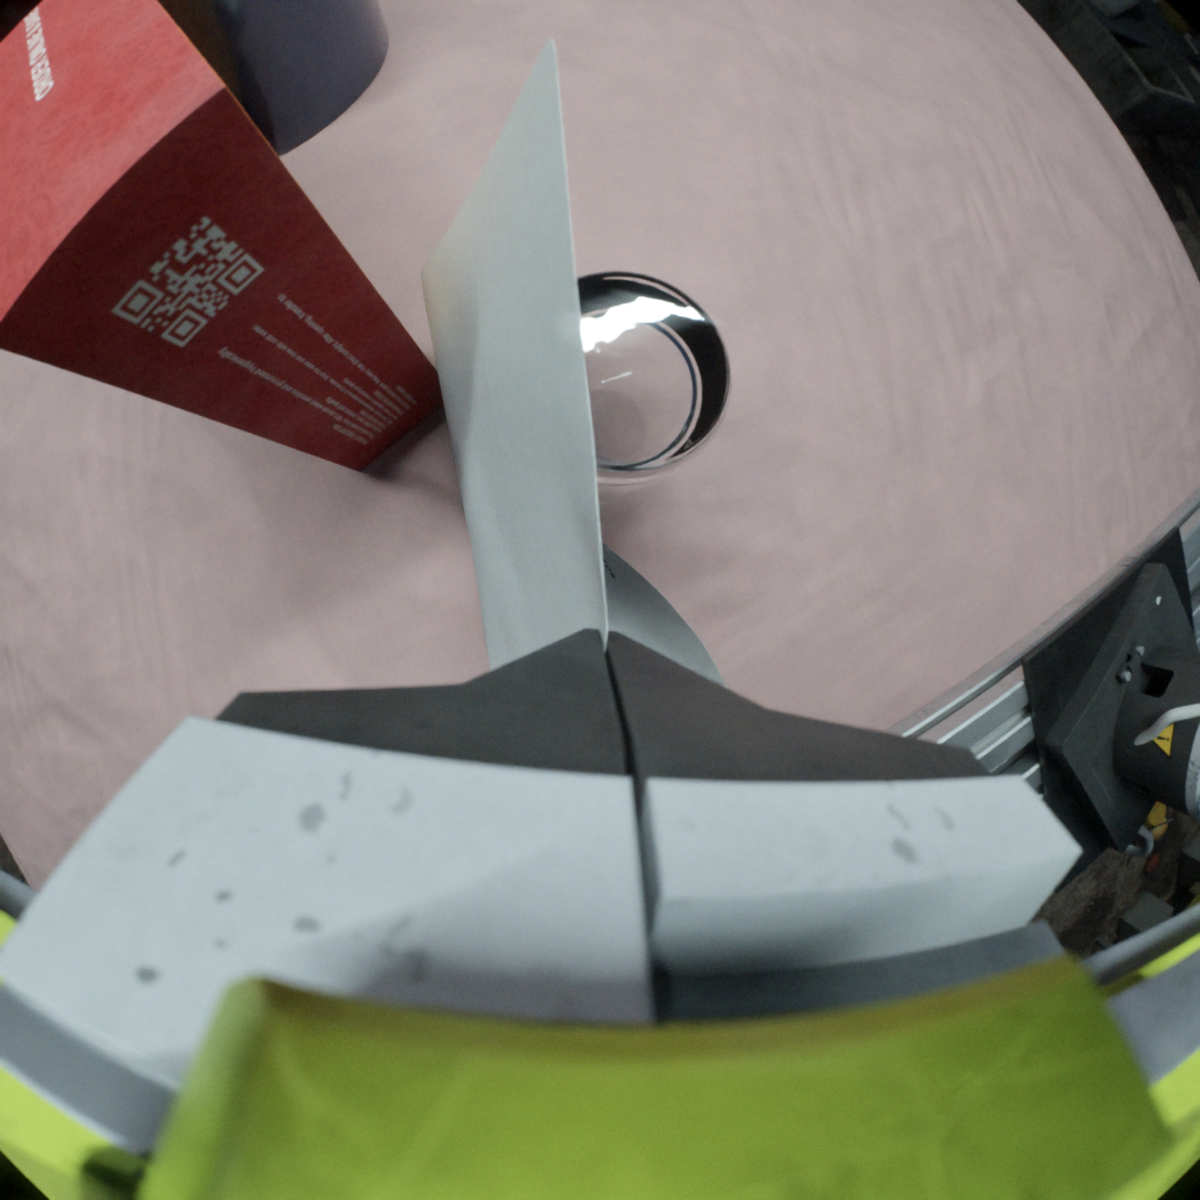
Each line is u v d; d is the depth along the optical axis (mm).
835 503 279
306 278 114
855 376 274
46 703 258
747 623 281
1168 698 204
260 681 268
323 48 184
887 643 287
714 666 238
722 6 245
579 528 105
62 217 50
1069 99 263
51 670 256
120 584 257
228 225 80
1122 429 289
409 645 271
